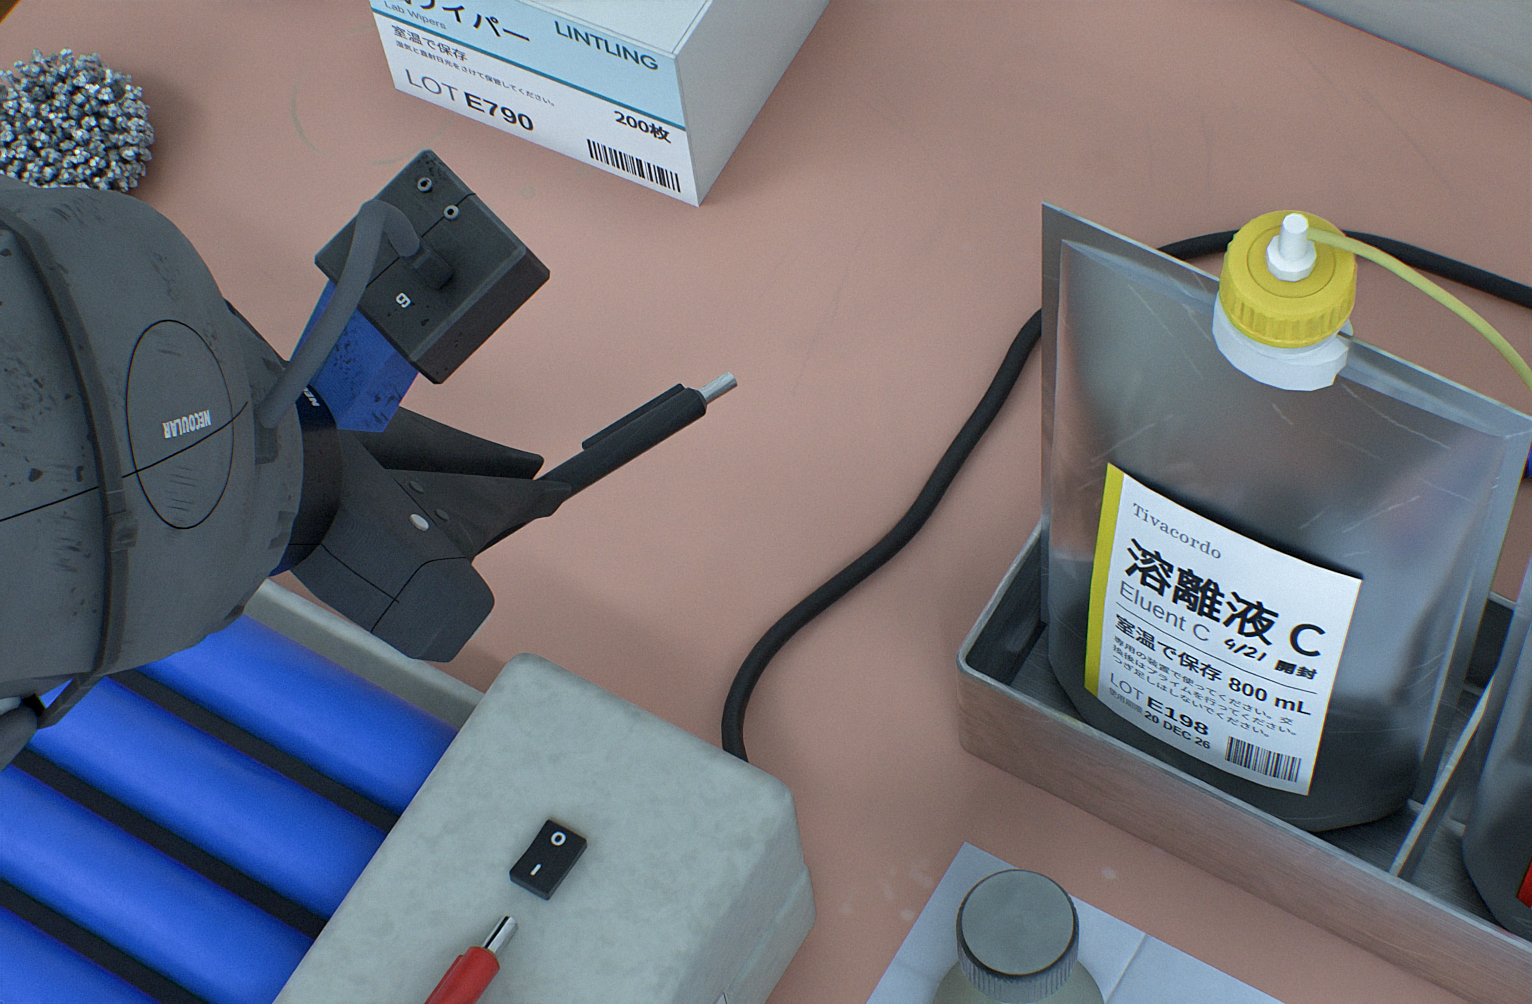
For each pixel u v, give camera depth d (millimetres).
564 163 1079
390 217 732
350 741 878
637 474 1015
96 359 588
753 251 1055
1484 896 907
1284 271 720
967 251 1048
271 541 730
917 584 987
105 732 884
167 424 604
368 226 716
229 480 631
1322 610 812
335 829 865
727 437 1019
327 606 1000
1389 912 878
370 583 785
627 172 1070
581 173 1077
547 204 1071
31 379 572
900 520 992
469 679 983
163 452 603
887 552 987
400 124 1094
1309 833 931
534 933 823
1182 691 877
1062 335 803
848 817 950
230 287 1065
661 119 1027
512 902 828
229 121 1101
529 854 829
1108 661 894
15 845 870
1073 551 869
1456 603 805
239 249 1073
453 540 818
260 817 867
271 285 1064
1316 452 769
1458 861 923
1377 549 785
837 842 946
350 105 1100
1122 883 932
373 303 772
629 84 1018
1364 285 1028
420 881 833
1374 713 851
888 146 1072
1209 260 1038
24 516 568
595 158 1072
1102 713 932
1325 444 766
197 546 620
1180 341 771
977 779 952
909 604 984
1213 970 915
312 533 778
